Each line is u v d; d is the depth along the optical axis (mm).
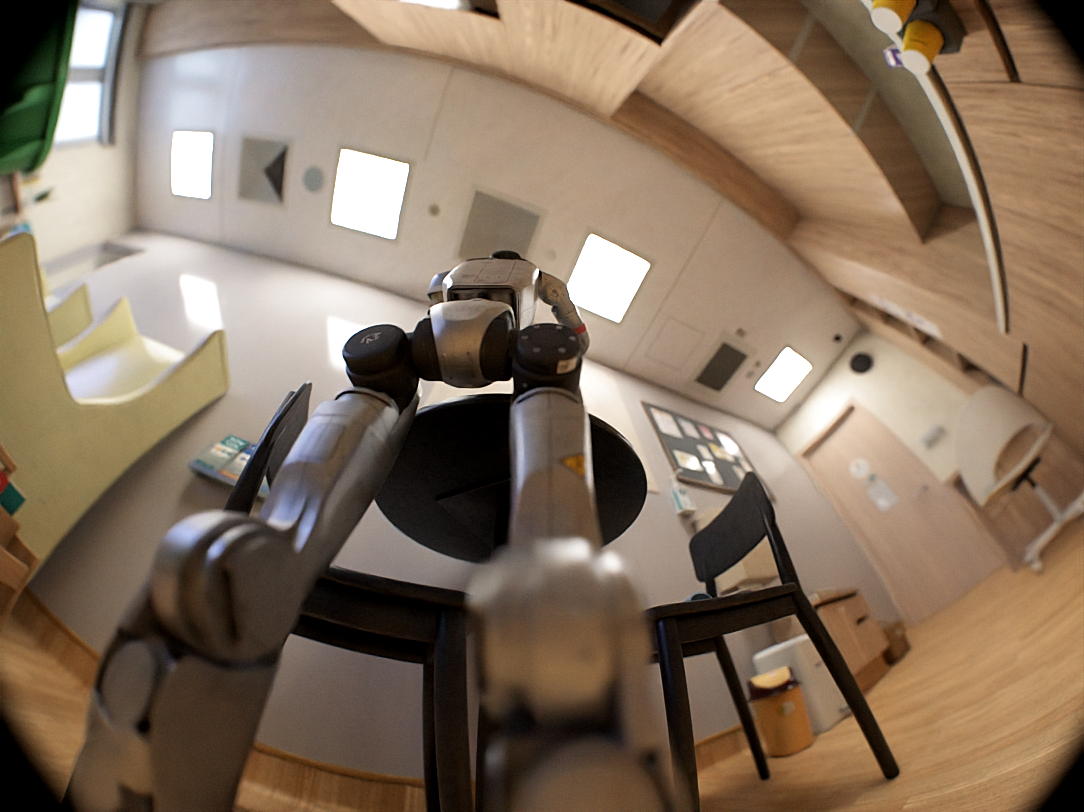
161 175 1150
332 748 365
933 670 395
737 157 1591
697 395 3074
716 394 3076
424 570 816
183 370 647
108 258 1098
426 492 631
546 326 373
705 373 2897
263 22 694
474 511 666
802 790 243
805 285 2305
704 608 433
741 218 1975
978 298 652
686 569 1209
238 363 1034
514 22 742
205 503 604
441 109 1472
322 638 434
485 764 279
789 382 3015
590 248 2132
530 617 110
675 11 555
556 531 204
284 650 478
